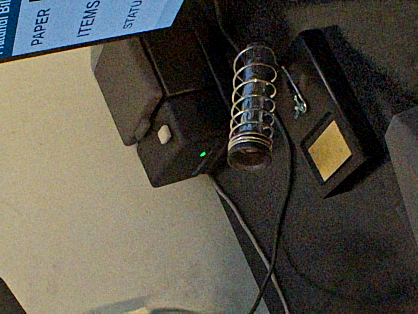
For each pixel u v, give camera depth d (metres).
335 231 0.819
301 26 0.753
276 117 0.840
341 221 0.803
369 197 0.748
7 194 0.932
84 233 0.955
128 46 0.856
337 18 0.701
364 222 0.768
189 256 1.001
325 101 0.718
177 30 0.882
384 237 0.747
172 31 0.879
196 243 1.011
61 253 0.937
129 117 0.918
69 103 0.998
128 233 0.978
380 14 0.650
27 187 0.944
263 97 0.713
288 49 0.743
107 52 0.913
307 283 0.905
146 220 0.993
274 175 0.892
